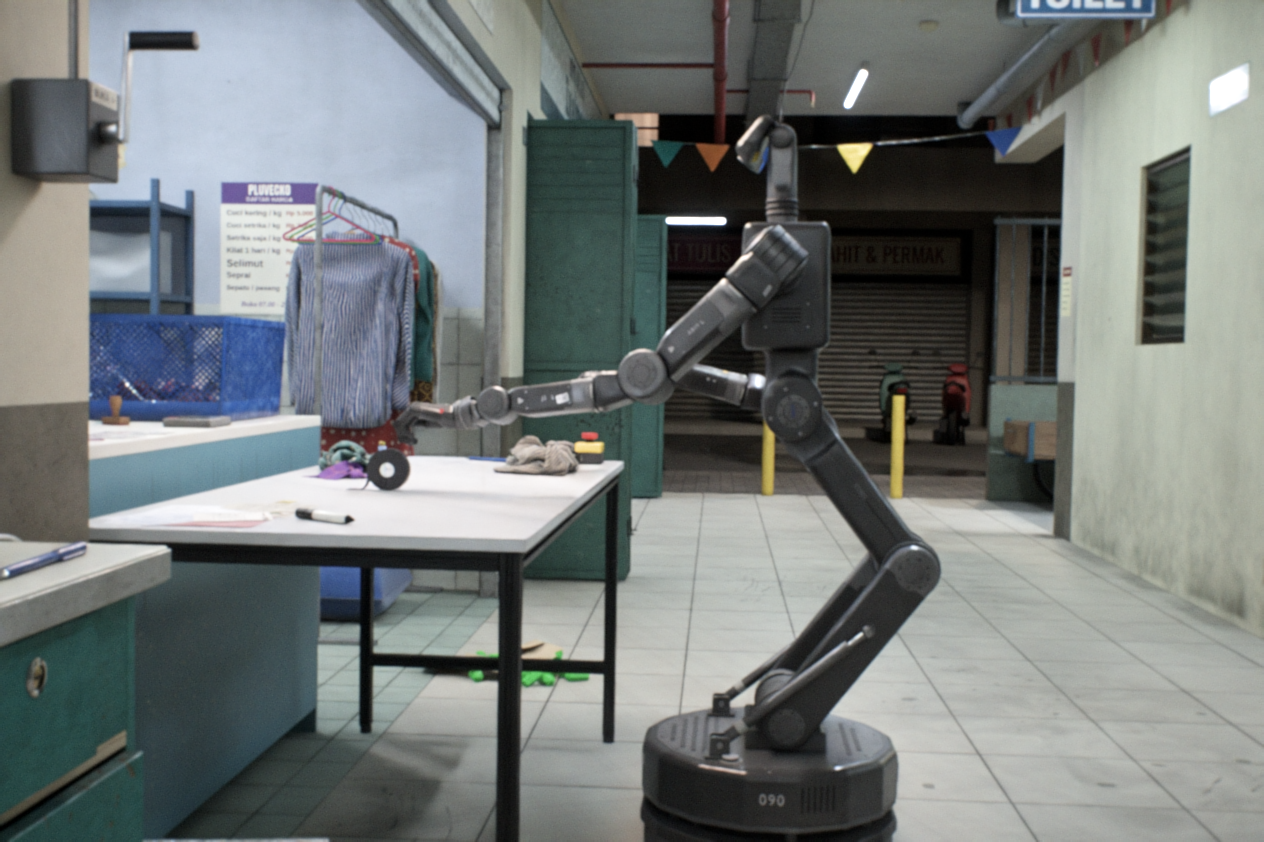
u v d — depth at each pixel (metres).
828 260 2.625
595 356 6.265
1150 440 6.614
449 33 4.648
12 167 1.703
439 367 5.765
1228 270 5.645
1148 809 3.161
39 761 0.928
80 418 1.905
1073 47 8.219
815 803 2.562
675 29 7.973
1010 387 10.467
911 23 7.742
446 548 2.017
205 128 6.013
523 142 6.089
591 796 3.188
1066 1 4.943
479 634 5.055
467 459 3.618
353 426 5.222
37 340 1.781
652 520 8.834
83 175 1.704
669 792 2.660
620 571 6.287
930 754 3.583
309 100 5.976
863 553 7.434
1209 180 5.885
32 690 0.914
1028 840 2.939
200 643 2.848
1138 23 6.938
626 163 6.205
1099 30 7.657
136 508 2.328
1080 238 7.973
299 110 5.981
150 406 3.169
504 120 5.773
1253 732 3.856
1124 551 6.998
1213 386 5.789
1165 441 6.393
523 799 3.157
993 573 6.788
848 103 9.798
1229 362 5.613
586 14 7.665
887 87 9.519
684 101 10.150
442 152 5.947
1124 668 4.661
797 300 2.625
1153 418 6.576
